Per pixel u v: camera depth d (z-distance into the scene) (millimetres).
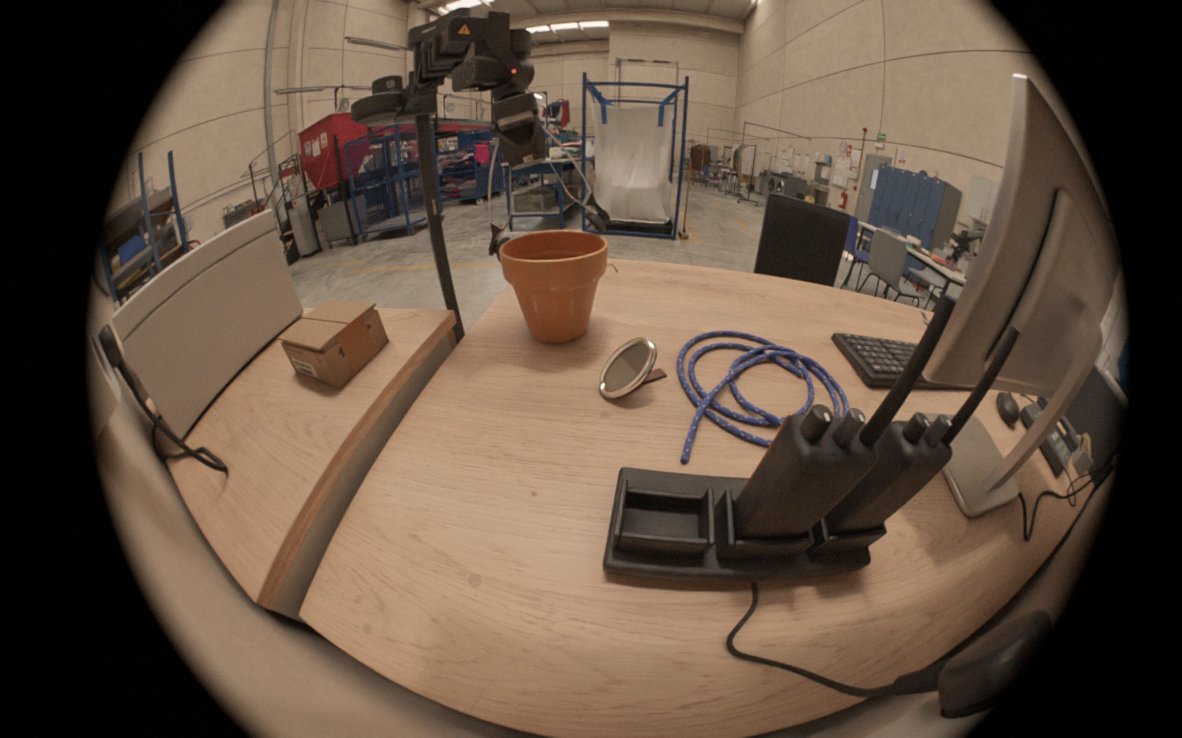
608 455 286
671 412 332
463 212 5187
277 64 2415
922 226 2932
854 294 652
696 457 284
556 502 245
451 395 341
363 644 116
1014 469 141
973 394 91
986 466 200
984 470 197
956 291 2363
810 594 166
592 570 198
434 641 137
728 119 13467
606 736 95
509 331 454
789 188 7303
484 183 5833
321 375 272
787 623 151
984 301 124
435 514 223
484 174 5713
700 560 183
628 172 3289
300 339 254
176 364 142
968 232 1185
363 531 194
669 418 325
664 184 3300
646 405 340
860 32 2819
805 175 7274
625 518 212
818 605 156
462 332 981
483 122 7067
